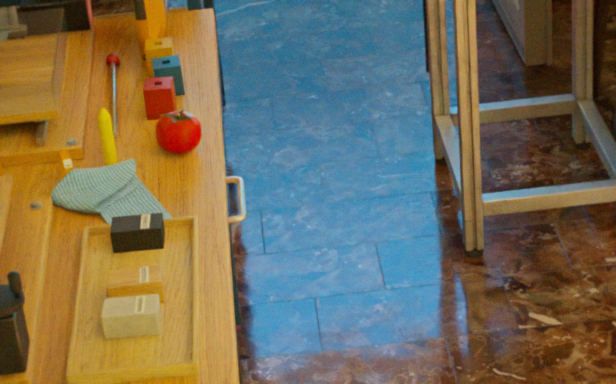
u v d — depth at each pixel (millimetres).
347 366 3221
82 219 2195
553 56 4397
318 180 3898
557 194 3474
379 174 3899
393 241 3623
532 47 4312
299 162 3986
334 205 3786
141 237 2087
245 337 3340
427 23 3750
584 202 3490
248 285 3513
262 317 3399
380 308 3393
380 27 4662
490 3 4748
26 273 2046
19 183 2301
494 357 3207
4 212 2088
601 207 3679
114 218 2113
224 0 4935
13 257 2083
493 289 3420
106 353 1900
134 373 1850
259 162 4003
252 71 4471
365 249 3603
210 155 2328
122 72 2603
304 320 3377
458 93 3346
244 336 3343
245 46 4623
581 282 3416
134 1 2558
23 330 1866
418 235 3637
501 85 4268
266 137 4117
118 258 2087
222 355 1888
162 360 1878
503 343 3246
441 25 3727
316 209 3777
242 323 3386
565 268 3469
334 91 4319
